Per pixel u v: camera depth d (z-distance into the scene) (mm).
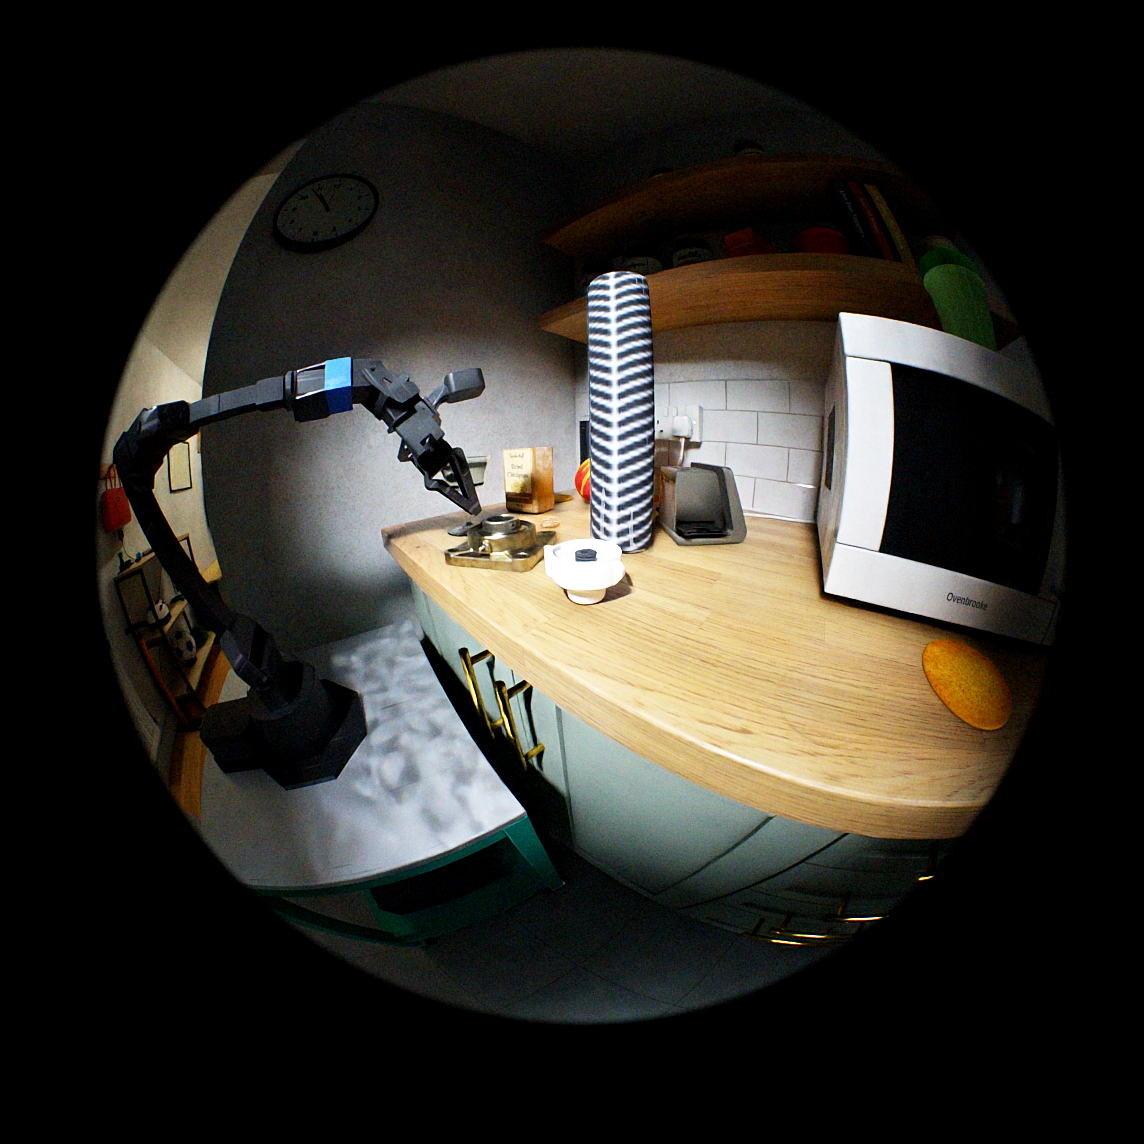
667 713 135
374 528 526
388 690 352
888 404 136
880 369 132
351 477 469
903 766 53
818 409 454
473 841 171
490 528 347
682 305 479
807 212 243
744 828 149
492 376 662
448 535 455
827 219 230
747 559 335
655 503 677
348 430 443
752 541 401
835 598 223
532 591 275
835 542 203
